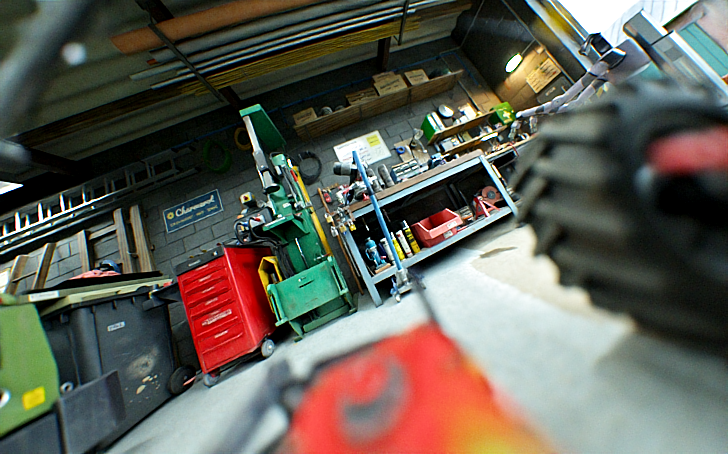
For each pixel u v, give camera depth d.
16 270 1.706
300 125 1.987
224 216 2.025
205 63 1.422
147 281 1.347
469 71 2.615
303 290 1.277
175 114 2.123
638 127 0.273
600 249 0.263
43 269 1.704
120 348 1.066
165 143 2.173
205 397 1.013
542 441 0.250
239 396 0.852
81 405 0.640
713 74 0.957
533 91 2.169
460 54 2.756
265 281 1.363
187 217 1.993
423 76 2.262
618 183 0.242
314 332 1.291
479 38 2.465
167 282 1.361
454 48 2.746
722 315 0.211
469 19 2.470
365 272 1.262
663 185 0.311
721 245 0.298
